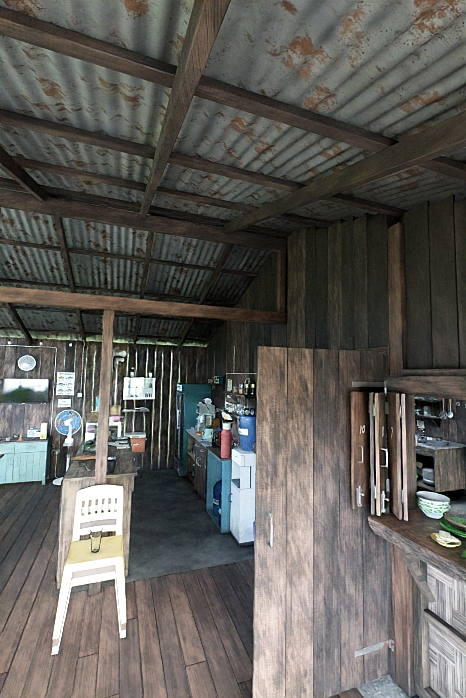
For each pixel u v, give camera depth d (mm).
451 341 1766
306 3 736
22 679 1929
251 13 794
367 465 2003
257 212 2491
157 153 1461
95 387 5879
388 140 1272
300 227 3266
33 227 3255
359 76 975
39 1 819
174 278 4306
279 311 3449
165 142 1247
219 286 4554
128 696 1840
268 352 1867
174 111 1006
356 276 2457
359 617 1947
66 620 2392
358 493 1939
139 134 1560
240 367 4724
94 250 3638
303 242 3213
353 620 1931
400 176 1684
